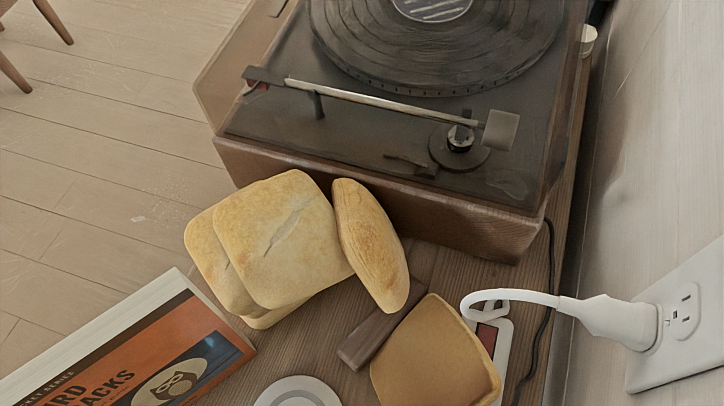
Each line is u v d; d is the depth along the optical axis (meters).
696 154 0.320
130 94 1.520
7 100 1.537
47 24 1.726
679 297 0.272
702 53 0.355
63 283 1.192
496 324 0.452
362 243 0.388
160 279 0.314
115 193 1.325
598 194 0.523
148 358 0.342
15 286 1.195
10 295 1.183
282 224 0.393
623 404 0.324
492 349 0.437
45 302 1.169
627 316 0.292
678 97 0.377
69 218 1.291
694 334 0.250
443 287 0.507
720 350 0.224
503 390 0.452
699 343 0.243
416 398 0.399
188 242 0.427
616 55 0.620
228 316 0.504
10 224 1.291
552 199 0.555
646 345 0.287
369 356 0.447
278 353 0.481
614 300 0.300
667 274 0.298
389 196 0.463
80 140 1.432
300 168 0.476
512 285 0.504
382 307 0.427
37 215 1.301
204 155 1.376
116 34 1.676
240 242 0.382
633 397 0.312
